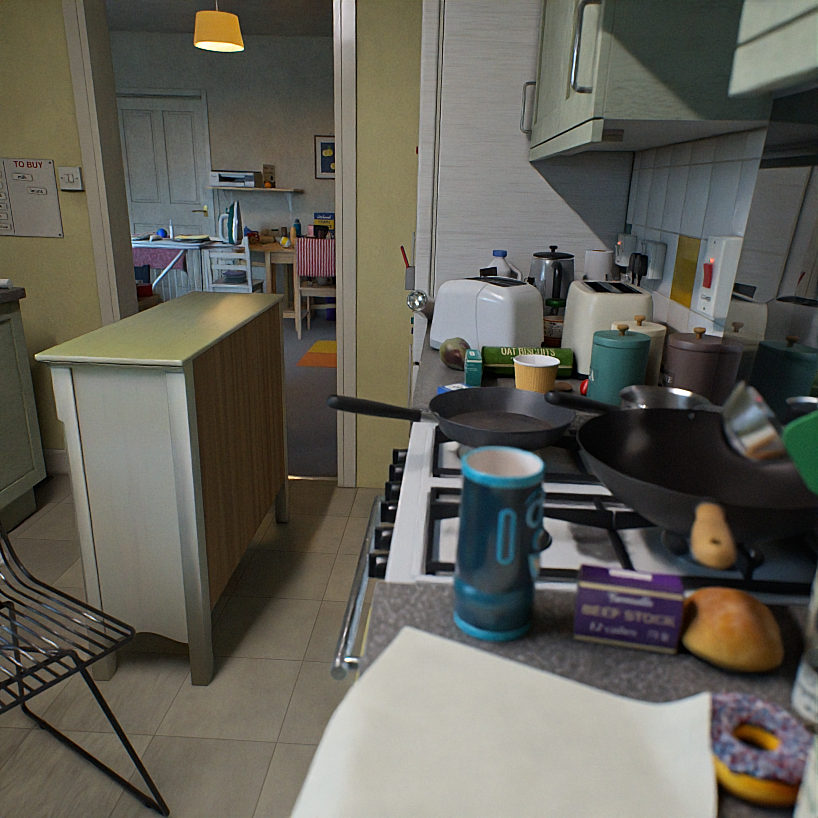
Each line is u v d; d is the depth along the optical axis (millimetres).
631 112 1136
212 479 1849
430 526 878
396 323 2907
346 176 2721
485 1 1983
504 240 2183
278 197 6789
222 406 1907
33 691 1200
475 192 2144
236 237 4696
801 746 497
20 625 1389
